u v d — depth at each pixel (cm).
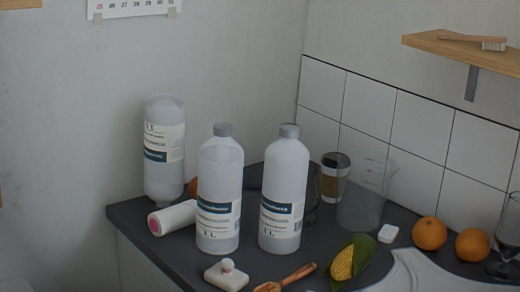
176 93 124.6
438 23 120.2
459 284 99.4
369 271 103.4
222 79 132.8
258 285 96.5
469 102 116.0
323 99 144.5
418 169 125.2
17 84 98.9
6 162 99.7
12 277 103.6
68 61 105.4
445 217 120.6
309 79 147.5
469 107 116.1
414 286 98.5
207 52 128.2
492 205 112.2
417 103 124.4
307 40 148.1
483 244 104.7
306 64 147.9
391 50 129.4
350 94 138.0
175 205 111.7
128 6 111.6
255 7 135.3
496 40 101.3
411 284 99.6
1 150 98.6
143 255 111.7
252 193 129.4
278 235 105.3
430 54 122.1
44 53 101.7
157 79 120.4
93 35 108.1
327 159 126.0
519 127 108.2
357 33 136.2
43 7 99.9
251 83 139.3
